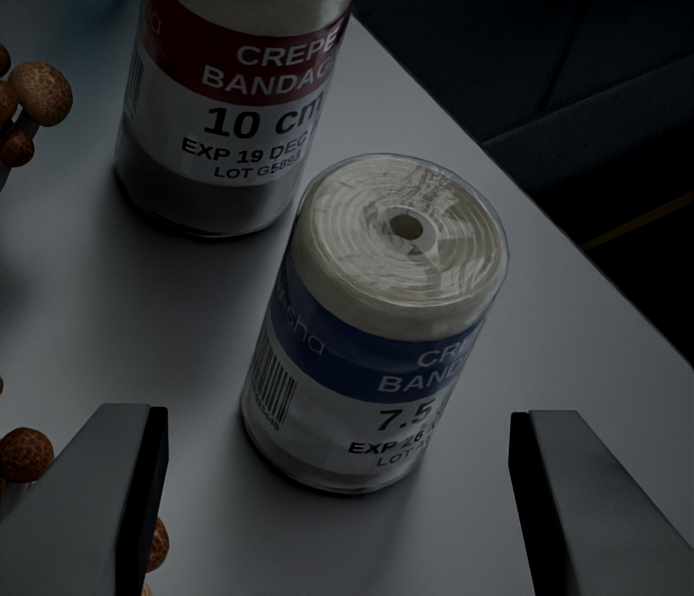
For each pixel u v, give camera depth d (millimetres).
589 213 1300
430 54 1024
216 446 445
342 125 532
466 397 474
